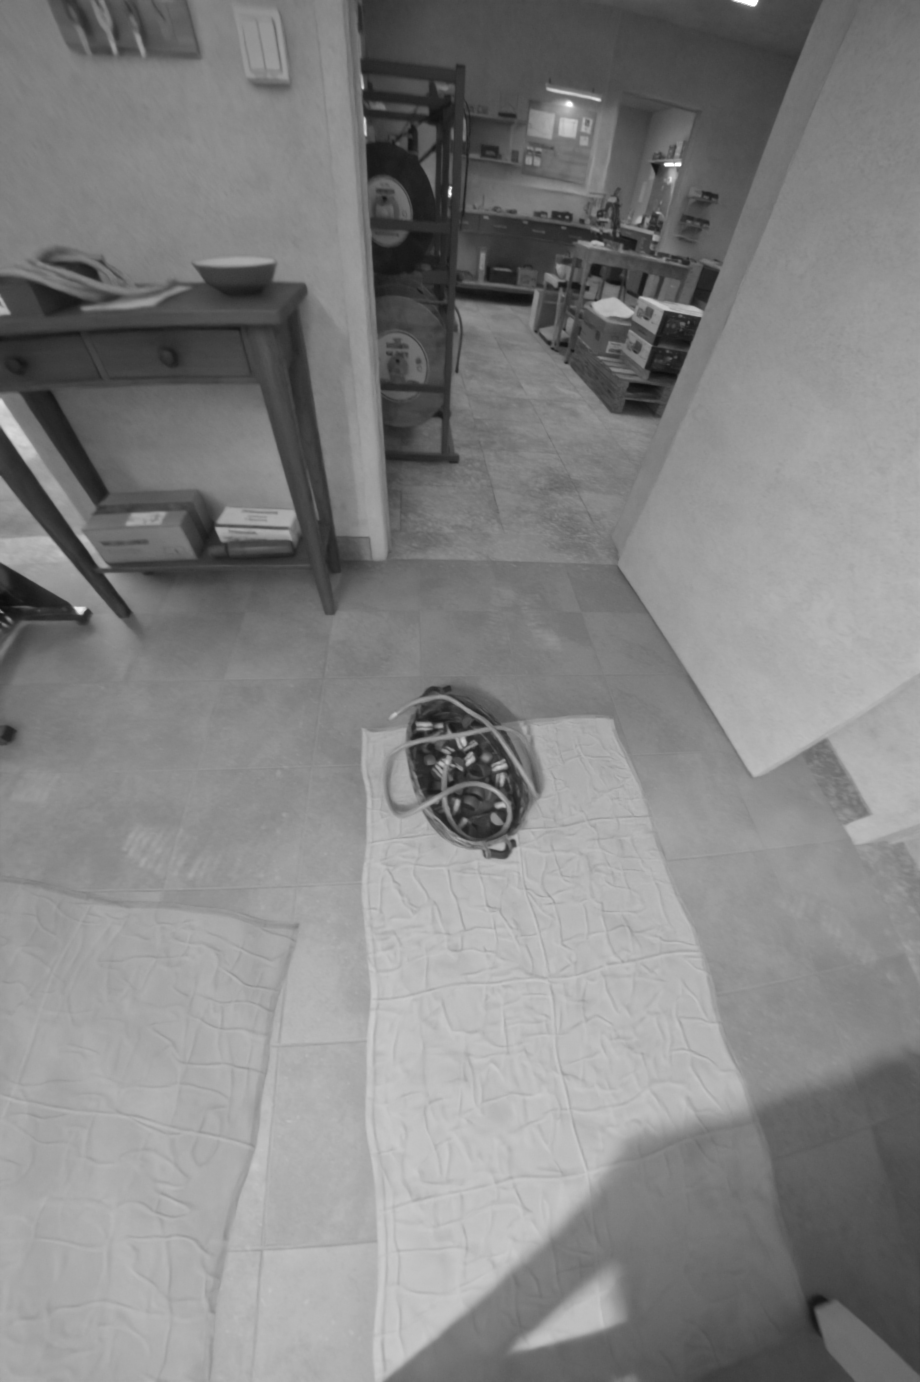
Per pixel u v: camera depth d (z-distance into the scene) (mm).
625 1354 492
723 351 968
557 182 4054
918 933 882
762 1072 722
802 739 936
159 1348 468
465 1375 476
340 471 1240
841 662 822
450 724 1091
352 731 1100
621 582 1563
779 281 782
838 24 583
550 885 909
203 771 1002
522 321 4169
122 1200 561
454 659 1271
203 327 693
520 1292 536
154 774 987
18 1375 441
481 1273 549
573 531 1743
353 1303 519
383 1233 572
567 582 1534
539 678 1253
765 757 1048
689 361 1153
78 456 1038
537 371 3079
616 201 3050
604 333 2653
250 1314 501
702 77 3289
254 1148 621
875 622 743
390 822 965
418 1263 552
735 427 984
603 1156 644
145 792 959
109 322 640
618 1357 490
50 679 1121
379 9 2936
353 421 1121
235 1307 504
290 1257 546
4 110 571
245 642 1251
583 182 4046
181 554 1135
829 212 644
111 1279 504
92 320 633
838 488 770
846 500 759
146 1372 453
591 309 2844
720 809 1045
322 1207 586
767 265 797
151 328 683
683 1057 734
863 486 722
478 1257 561
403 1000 766
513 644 1327
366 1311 515
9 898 797
